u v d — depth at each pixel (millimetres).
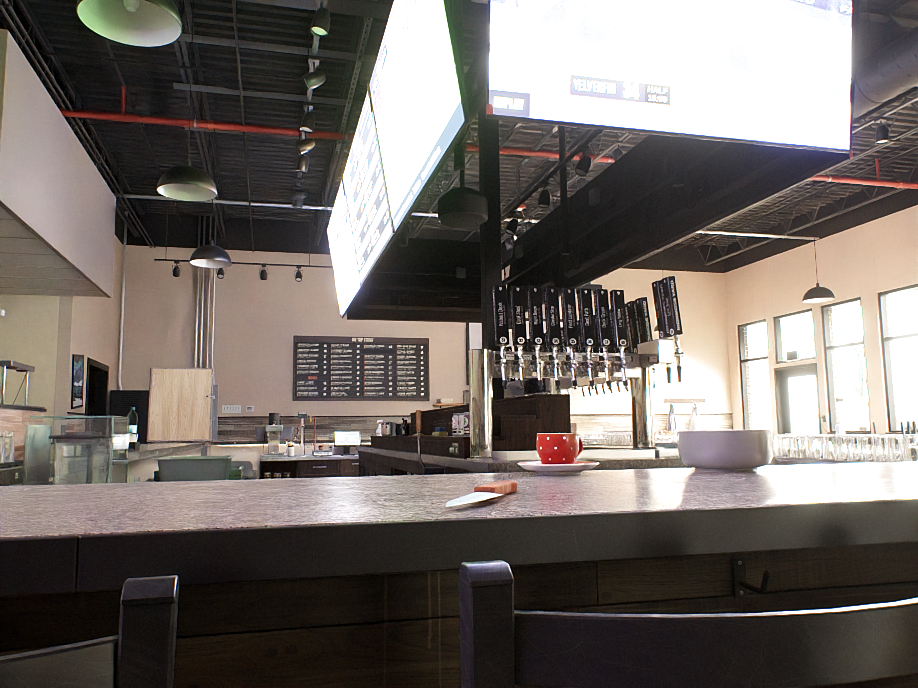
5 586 613
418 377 13227
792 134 3183
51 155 6687
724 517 785
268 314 12738
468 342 13528
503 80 2860
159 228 12459
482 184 5490
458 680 992
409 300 7995
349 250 6464
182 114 8566
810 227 12696
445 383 13373
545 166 10460
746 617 466
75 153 7499
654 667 462
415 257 8179
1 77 5490
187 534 652
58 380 9079
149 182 10862
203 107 8461
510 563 721
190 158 9998
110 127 8922
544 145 9657
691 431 1430
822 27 3219
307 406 12720
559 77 2917
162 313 12312
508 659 472
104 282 8914
